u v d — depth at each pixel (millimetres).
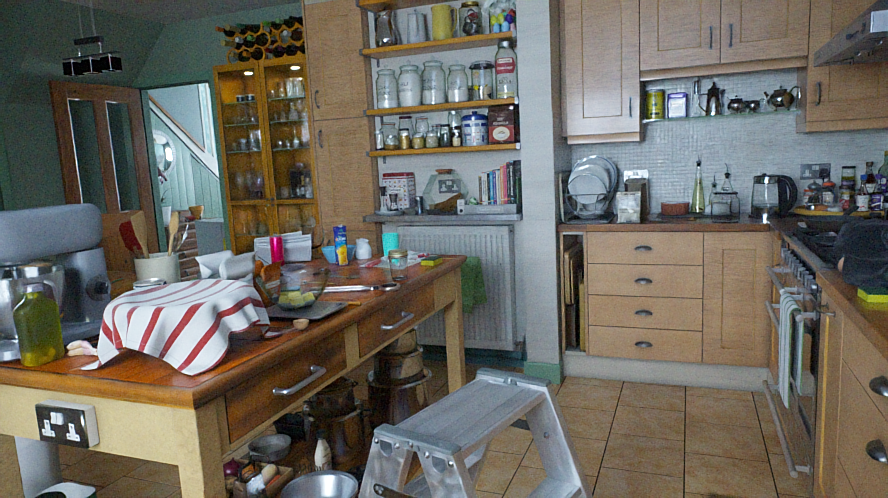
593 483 2457
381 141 3929
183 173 6291
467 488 1172
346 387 2329
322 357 1658
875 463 1373
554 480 1498
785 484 2380
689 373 3367
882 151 3267
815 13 3000
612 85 3399
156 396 1220
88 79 4672
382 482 1295
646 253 3312
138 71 4991
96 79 4730
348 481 2007
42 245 1514
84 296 1638
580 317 3517
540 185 3384
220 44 4689
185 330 1307
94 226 1650
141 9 4367
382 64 3843
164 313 1283
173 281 1932
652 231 3270
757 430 2832
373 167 3911
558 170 3473
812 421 2055
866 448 1345
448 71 3695
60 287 1525
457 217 3548
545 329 3505
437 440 1215
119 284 3238
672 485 2414
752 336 3191
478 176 3547
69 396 1365
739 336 3214
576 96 3472
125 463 2825
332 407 2299
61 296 1533
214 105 4777
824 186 3107
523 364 3803
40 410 1355
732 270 3176
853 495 1552
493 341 3728
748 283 3158
